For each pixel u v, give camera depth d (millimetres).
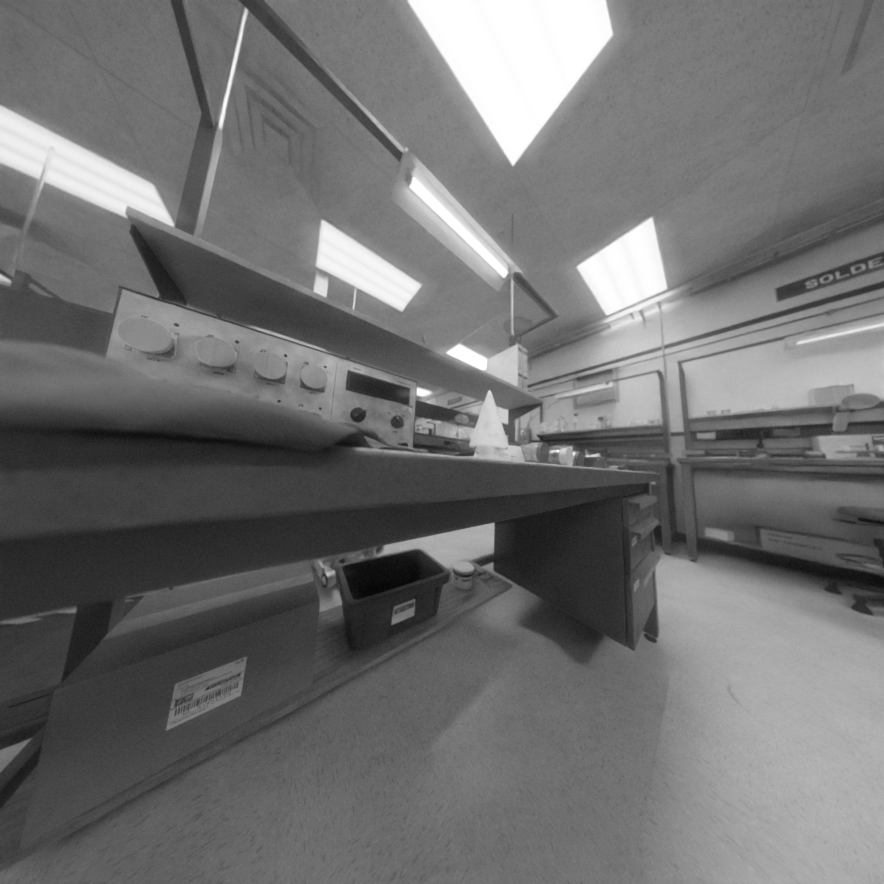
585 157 1383
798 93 1093
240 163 1504
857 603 1090
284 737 486
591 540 705
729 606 1077
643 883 333
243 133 1347
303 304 564
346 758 458
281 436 86
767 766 477
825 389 1479
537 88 1132
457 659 710
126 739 313
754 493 1784
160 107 1262
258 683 413
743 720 568
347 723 519
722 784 446
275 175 1562
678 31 960
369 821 378
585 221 1748
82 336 1449
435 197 718
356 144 1385
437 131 1311
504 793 420
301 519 135
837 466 1216
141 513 70
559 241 1919
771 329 1792
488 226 1833
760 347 1829
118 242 2139
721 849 367
